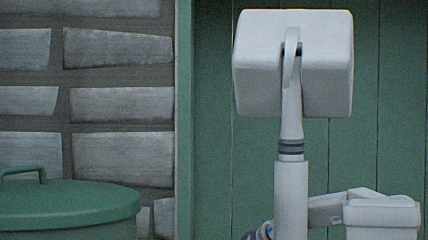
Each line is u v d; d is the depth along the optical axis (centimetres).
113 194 182.7
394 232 168.7
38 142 224.8
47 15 223.4
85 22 223.4
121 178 224.7
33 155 224.9
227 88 242.8
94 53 223.1
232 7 241.6
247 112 185.7
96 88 224.3
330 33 180.3
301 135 181.3
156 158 224.2
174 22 222.9
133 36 223.0
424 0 240.1
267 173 244.0
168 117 224.0
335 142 243.0
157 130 224.7
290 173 180.4
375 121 242.4
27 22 223.7
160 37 223.1
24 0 222.6
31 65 223.8
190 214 227.0
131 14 222.6
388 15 240.6
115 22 223.2
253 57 178.3
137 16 222.8
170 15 222.8
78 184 189.5
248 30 182.6
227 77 242.6
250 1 241.2
